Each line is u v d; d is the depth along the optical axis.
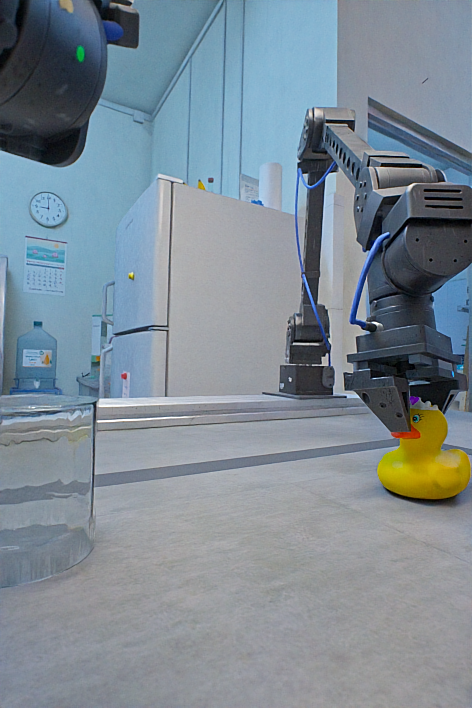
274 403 0.780
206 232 1.274
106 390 2.173
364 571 0.211
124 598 0.182
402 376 0.355
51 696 0.127
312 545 0.240
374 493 0.342
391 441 0.581
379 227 0.369
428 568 0.215
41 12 0.097
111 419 0.625
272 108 1.852
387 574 0.208
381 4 1.632
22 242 3.020
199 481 0.366
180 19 2.542
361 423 0.758
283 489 0.348
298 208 1.654
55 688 0.130
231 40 2.250
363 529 0.266
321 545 0.241
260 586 0.195
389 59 1.650
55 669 0.138
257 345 1.369
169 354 1.203
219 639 0.156
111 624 0.163
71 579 0.196
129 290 1.395
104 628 0.161
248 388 1.347
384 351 0.324
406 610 0.177
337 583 0.199
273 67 1.857
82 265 3.244
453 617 0.172
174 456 0.460
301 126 1.655
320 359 0.863
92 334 3.004
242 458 0.457
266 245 1.395
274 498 0.324
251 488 0.349
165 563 0.215
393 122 1.705
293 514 0.290
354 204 0.420
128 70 3.009
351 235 1.511
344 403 0.879
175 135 3.013
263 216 1.391
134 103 3.402
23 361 2.737
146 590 0.189
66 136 0.140
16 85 0.104
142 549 0.230
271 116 1.858
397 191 0.350
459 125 1.915
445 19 1.875
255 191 1.636
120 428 0.626
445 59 1.866
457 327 4.223
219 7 2.376
